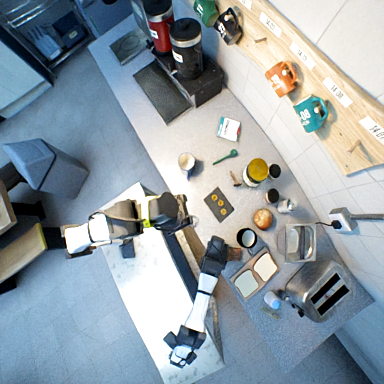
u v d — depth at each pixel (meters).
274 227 0.874
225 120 0.960
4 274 1.466
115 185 1.965
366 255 0.652
